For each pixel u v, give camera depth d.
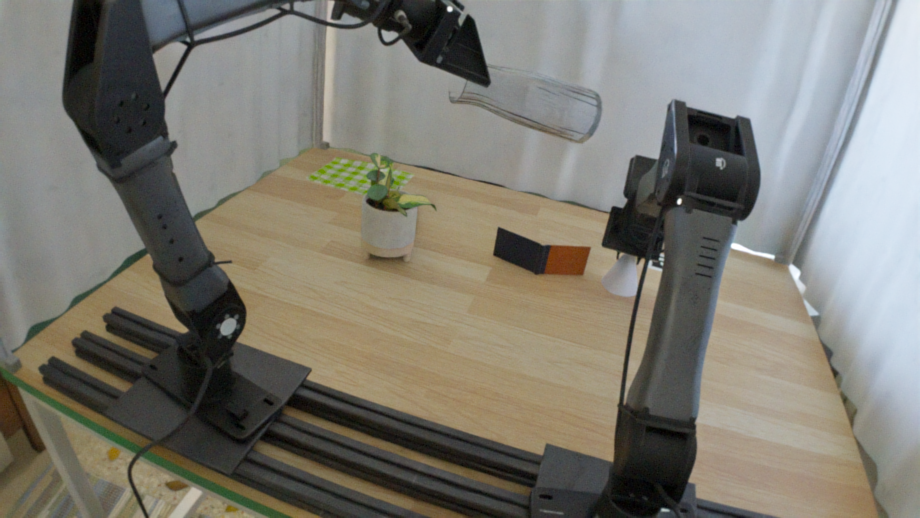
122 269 2.222
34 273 0.705
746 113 1.117
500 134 1.309
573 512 0.558
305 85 1.334
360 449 0.616
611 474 0.525
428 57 0.618
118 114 0.384
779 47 1.022
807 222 1.148
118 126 0.388
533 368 0.815
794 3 0.970
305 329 0.823
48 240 0.713
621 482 0.517
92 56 0.414
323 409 0.679
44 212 0.696
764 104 1.088
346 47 1.312
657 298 0.517
